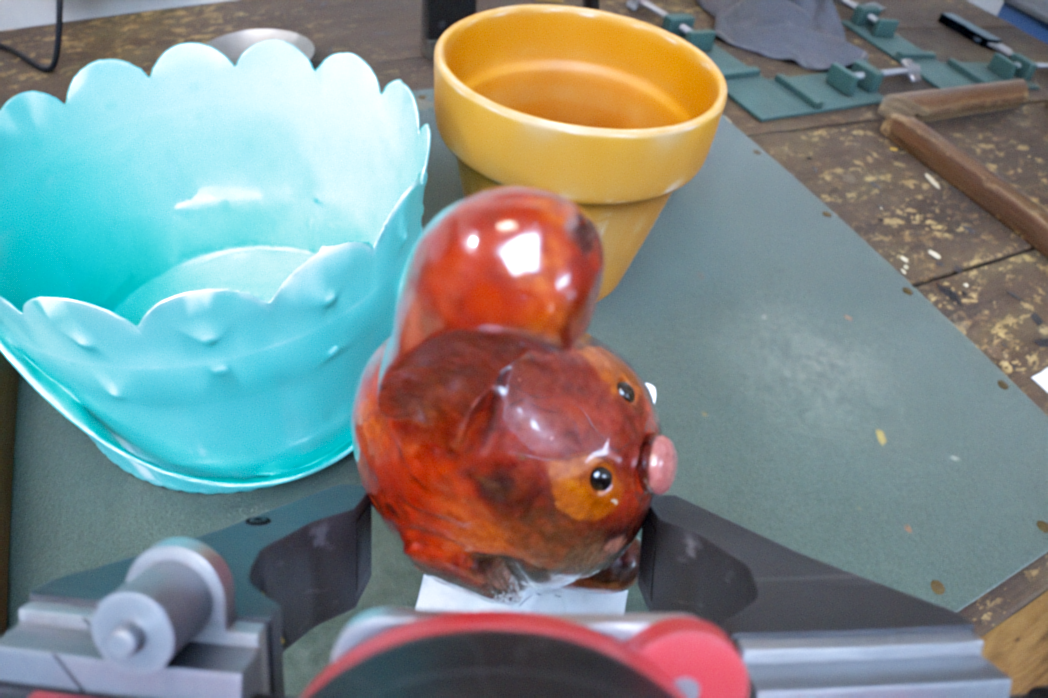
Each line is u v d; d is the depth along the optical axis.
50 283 0.301
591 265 0.096
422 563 0.157
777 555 0.135
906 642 0.099
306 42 0.571
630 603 0.273
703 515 0.162
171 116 0.327
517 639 0.070
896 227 0.492
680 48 0.354
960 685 0.090
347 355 0.262
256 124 0.346
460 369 0.122
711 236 0.451
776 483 0.320
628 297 0.401
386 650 0.071
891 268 0.448
